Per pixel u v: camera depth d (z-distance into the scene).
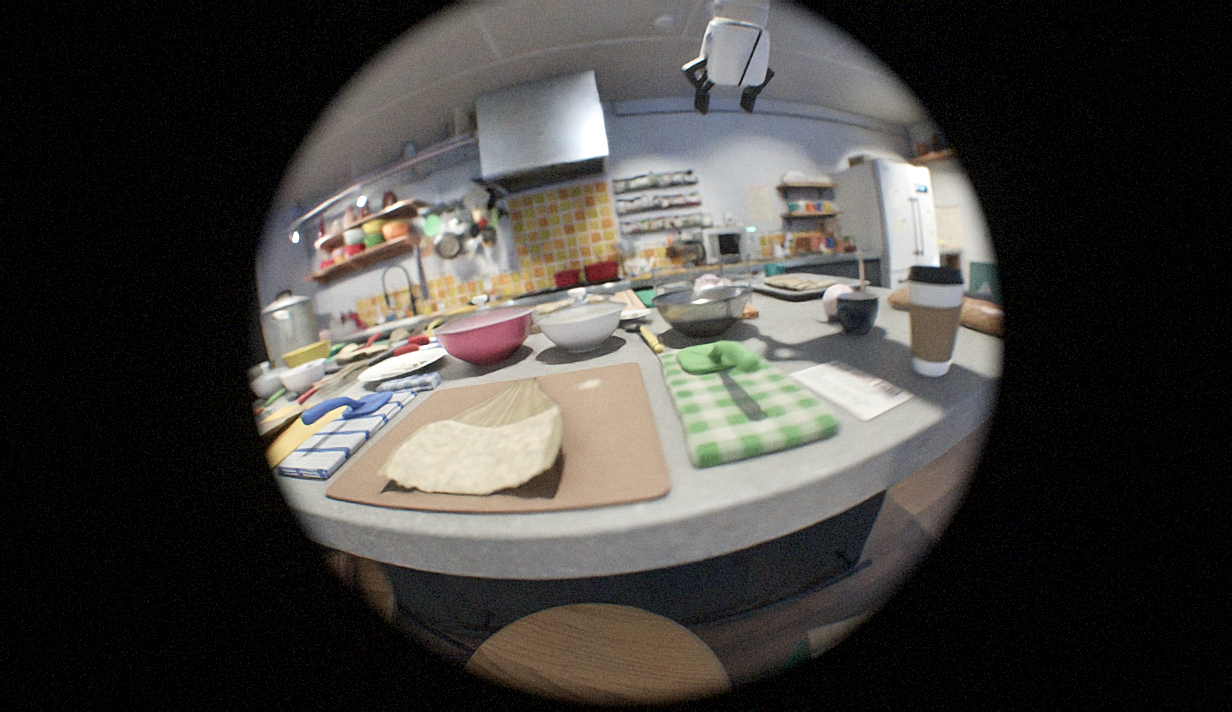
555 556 0.161
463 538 0.155
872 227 2.313
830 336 0.394
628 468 0.204
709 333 0.480
